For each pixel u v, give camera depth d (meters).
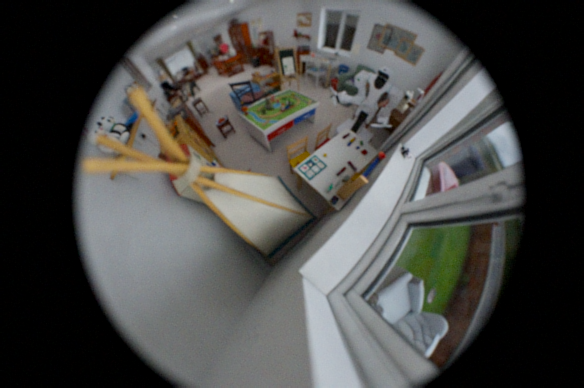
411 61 0.842
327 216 1.313
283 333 0.168
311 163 1.015
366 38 0.992
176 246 0.426
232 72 3.022
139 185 0.349
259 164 1.647
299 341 0.126
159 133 0.103
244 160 1.669
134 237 0.214
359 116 1.107
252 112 1.394
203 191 0.305
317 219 1.429
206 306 0.324
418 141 0.527
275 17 1.200
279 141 1.779
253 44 2.312
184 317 0.201
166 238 0.392
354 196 0.917
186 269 0.390
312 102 1.473
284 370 0.072
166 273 0.274
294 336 0.145
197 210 0.853
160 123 0.094
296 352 0.103
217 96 2.423
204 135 1.445
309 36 1.563
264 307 0.373
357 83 0.783
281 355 0.106
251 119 1.343
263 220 0.647
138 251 0.204
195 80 3.414
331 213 1.246
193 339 0.154
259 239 0.768
